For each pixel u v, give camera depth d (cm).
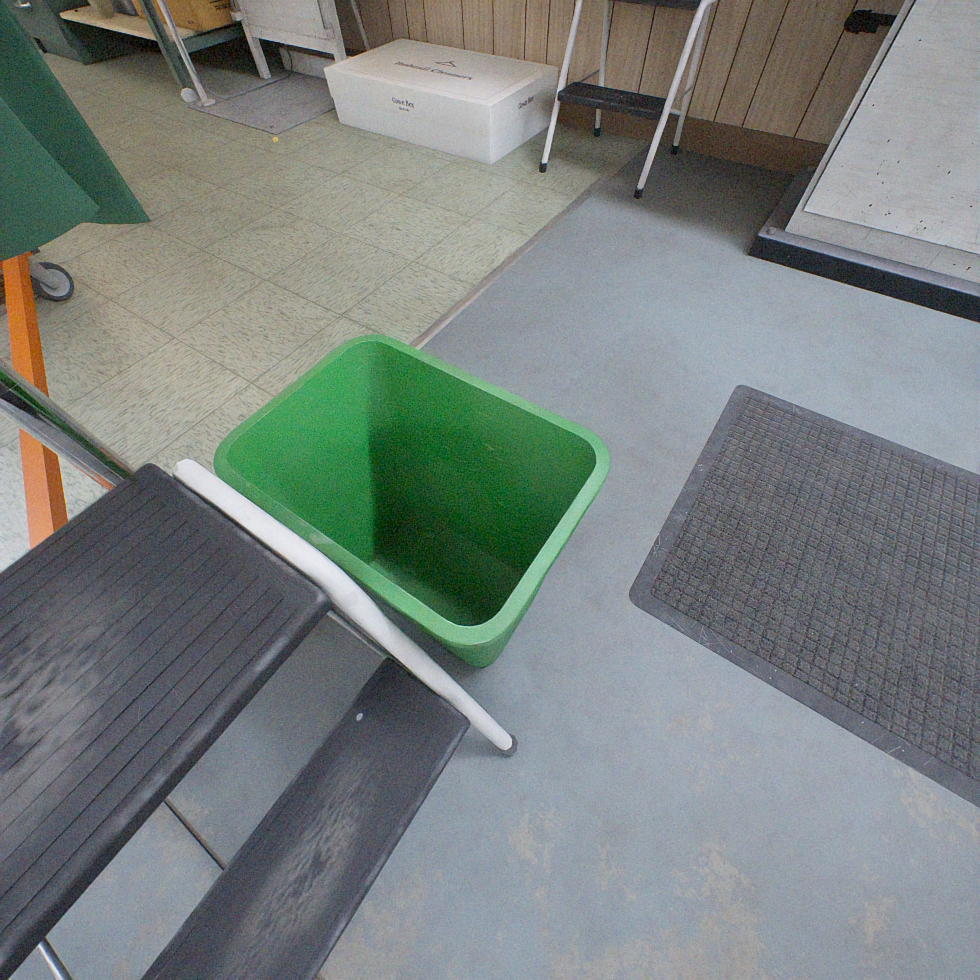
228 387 104.9
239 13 203.0
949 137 96.7
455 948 52.7
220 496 36.0
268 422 49.4
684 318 115.5
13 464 93.6
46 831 24.2
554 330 113.9
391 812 42.1
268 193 157.8
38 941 23.1
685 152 169.4
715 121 159.9
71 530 34.4
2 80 37.9
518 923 53.7
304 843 40.9
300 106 202.0
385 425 65.9
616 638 71.8
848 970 51.1
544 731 64.8
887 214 110.9
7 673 28.6
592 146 174.0
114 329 117.6
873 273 117.1
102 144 184.3
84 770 25.6
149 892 55.9
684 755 62.8
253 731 65.5
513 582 76.8
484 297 122.1
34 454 74.4
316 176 164.4
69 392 105.0
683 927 53.3
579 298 121.0
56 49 251.2
